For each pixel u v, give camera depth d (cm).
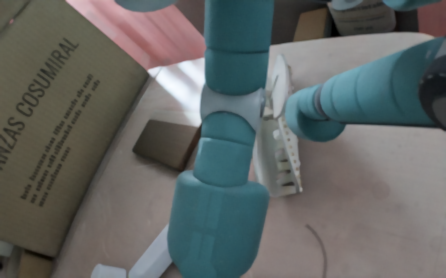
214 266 5.0
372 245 12.0
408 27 38.5
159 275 18.6
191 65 34.1
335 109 6.2
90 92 34.0
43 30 27.6
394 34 17.3
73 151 32.9
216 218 5.1
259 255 15.7
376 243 11.9
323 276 12.7
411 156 12.8
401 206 12.0
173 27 42.7
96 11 51.9
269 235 16.0
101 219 28.8
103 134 36.3
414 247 10.6
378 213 12.6
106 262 24.3
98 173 35.2
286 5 48.0
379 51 17.5
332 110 6.3
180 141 25.0
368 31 35.4
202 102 5.4
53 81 29.8
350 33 37.8
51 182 30.8
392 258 11.0
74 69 31.8
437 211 10.6
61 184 31.9
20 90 26.6
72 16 30.2
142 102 37.6
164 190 24.4
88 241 28.3
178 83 33.5
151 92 37.3
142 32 43.6
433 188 11.3
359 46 18.9
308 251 14.0
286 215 16.0
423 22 20.9
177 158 24.0
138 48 61.8
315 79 20.1
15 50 25.3
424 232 10.6
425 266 9.8
